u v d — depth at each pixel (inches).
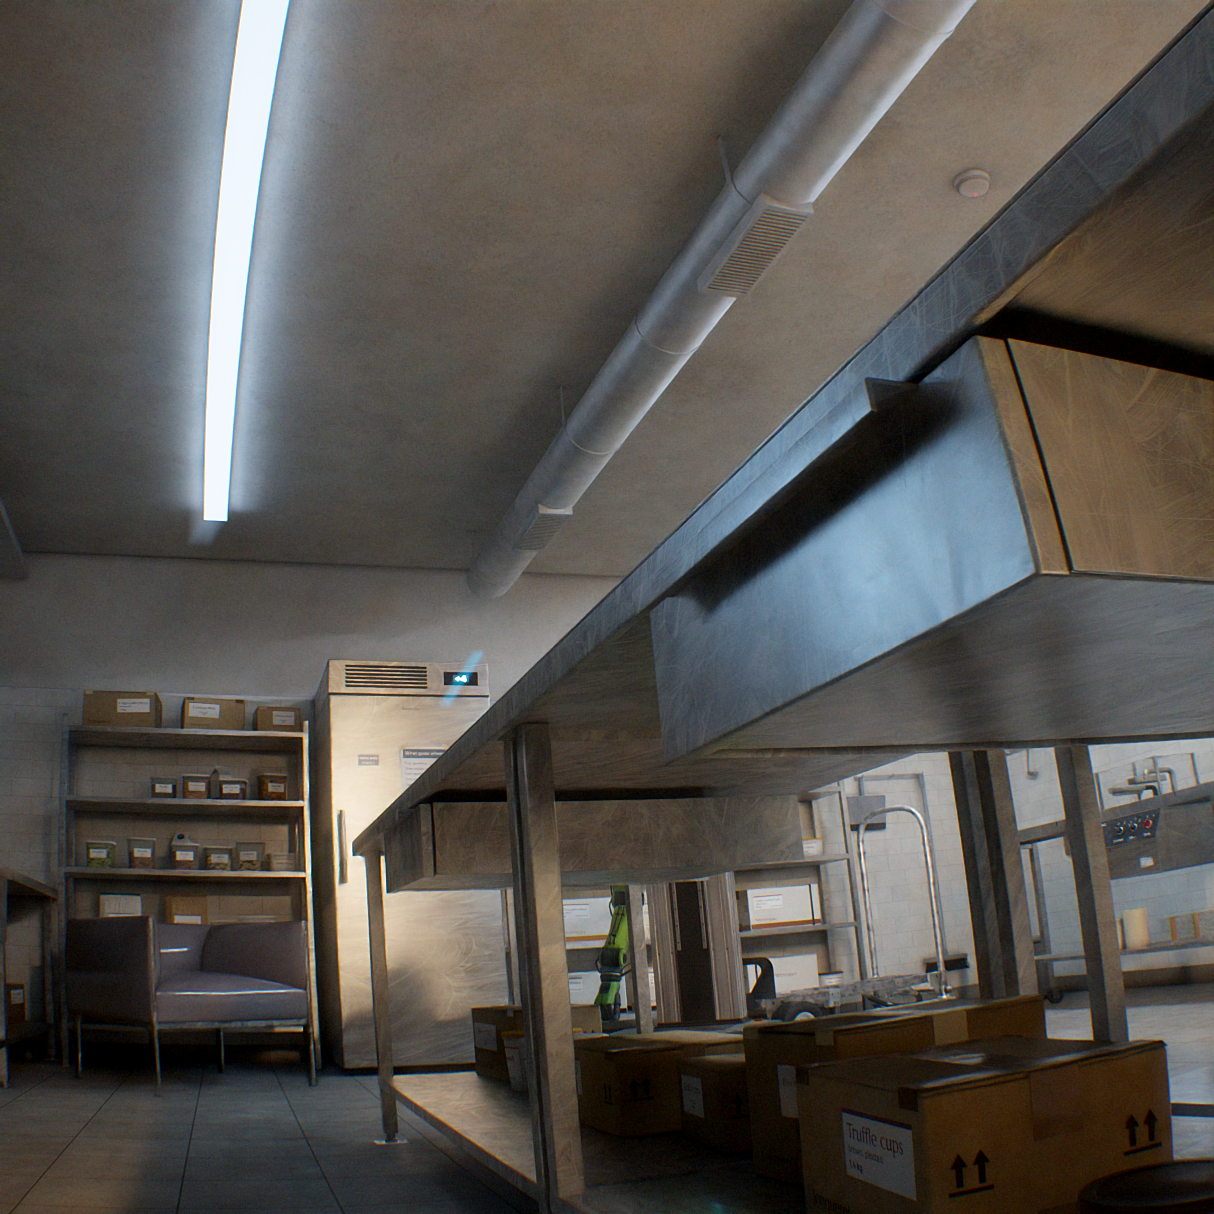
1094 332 22.53
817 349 158.31
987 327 22.31
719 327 151.45
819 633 26.78
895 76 89.49
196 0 87.28
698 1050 66.46
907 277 140.68
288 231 123.75
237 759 208.07
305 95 101.97
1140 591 21.94
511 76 102.18
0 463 172.86
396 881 86.34
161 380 153.49
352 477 190.33
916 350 22.78
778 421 180.05
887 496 24.19
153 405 160.19
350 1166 87.72
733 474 31.32
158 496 191.25
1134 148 16.27
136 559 217.51
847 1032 44.45
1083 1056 32.44
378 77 100.63
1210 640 26.70
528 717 55.17
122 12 87.10
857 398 22.93
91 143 104.18
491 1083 95.95
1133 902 198.62
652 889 139.02
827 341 156.21
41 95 95.81
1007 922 60.01
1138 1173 25.42
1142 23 93.54
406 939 176.21
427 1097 86.62
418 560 230.66
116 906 182.52
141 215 117.28
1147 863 156.01
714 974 132.65
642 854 80.44
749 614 30.44
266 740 201.15
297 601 224.43
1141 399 22.33
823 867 232.94
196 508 197.57
